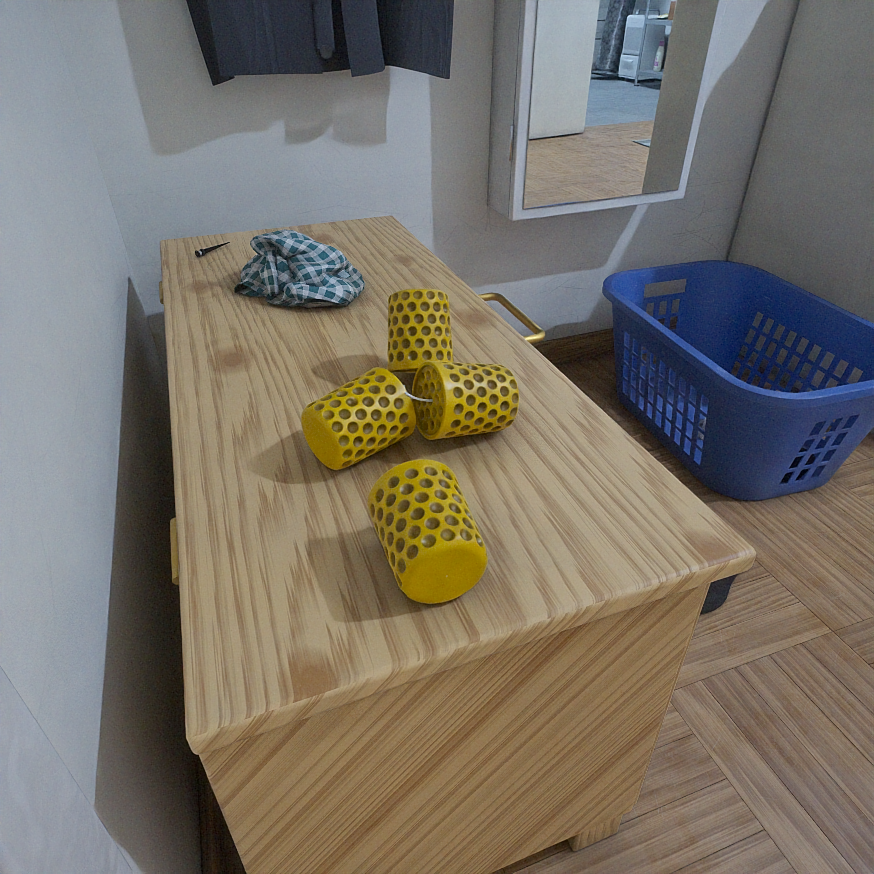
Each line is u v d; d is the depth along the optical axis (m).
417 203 1.306
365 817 0.502
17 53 0.667
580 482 0.538
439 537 0.397
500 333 0.771
